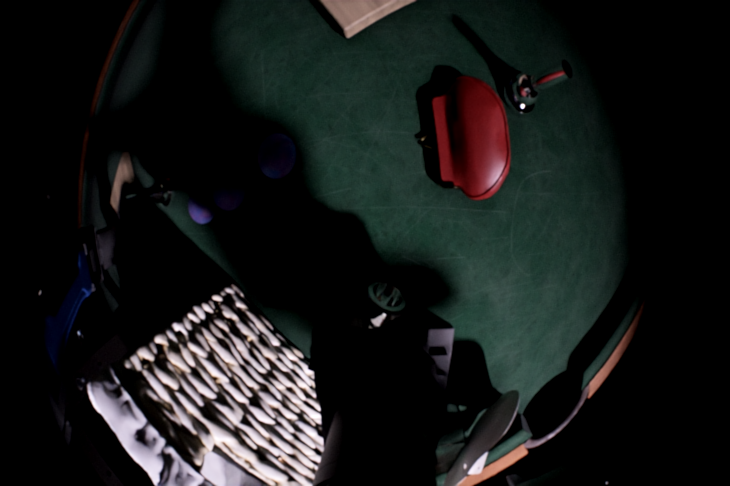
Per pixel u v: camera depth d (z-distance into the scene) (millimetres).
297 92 176
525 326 210
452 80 161
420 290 211
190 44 162
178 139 196
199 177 205
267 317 238
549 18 114
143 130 196
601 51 98
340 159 189
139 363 82
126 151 207
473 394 241
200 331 151
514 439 217
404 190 190
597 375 172
